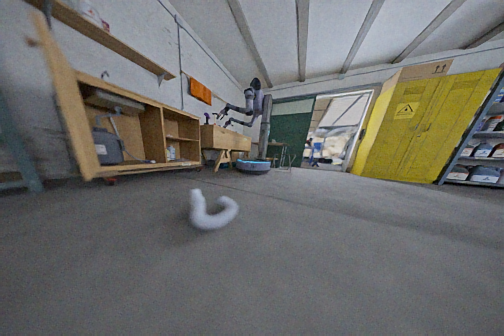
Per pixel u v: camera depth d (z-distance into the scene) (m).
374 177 1.774
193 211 0.438
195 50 1.521
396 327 0.186
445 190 1.200
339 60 1.759
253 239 0.357
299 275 0.257
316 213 0.545
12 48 0.630
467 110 1.288
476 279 0.273
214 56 1.805
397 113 1.522
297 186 1.005
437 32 1.306
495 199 0.974
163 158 1.043
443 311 0.210
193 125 1.307
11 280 0.217
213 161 1.812
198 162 1.379
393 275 0.270
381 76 1.801
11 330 0.160
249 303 0.204
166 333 0.166
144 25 1.058
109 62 0.926
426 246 0.372
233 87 2.370
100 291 0.208
